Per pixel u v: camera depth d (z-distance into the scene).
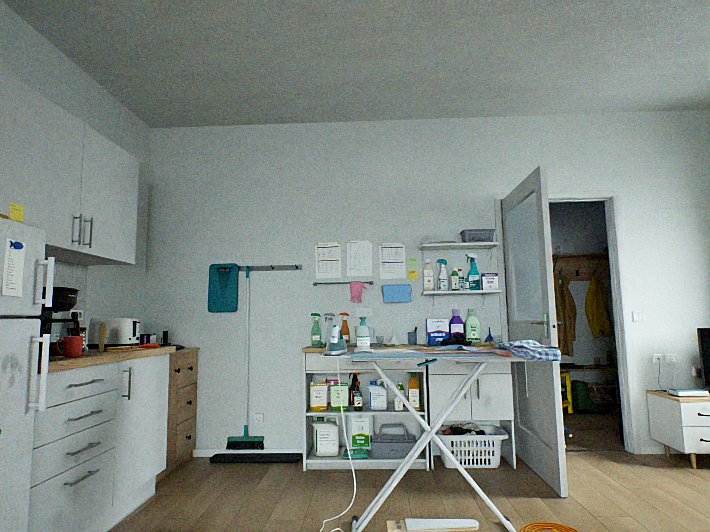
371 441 3.487
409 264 3.809
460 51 2.962
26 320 1.725
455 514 2.523
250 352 3.782
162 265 3.898
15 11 2.514
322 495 2.830
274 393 3.736
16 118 2.080
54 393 1.926
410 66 3.127
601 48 2.955
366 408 3.476
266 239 3.887
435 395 3.325
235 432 3.713
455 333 3.622
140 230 3.826
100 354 2.307
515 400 3.576
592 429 4.364
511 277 3.645
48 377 1.893
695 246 3.734
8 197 2.024
